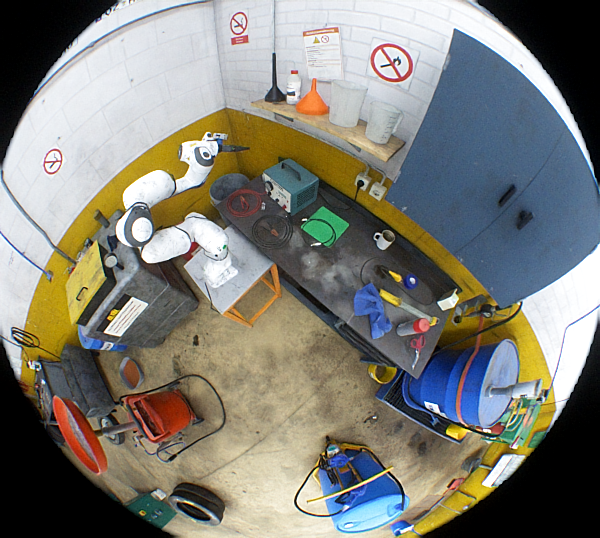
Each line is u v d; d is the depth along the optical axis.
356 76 0.566
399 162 0.762
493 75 0.103
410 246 1.026
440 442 0.955
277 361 1.524
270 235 1.080
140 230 0.405
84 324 0.595
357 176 0.962
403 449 1.014
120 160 0.868
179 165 1.360
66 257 0.679
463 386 0.608
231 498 0.659
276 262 1.006
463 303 0.944
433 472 0.697
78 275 0.633
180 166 1.375
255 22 0.493
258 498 0.712
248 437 1.146
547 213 0.167
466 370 0.661
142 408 0.642
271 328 1.662
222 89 1.126
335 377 1.465
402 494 0.292
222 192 1.915
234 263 1.008
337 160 1.030
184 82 0.844
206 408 1.248
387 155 0.587
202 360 1.472
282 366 1.505
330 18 0.356
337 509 0.333
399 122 0.575
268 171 1.047
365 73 0.527
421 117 0.527
